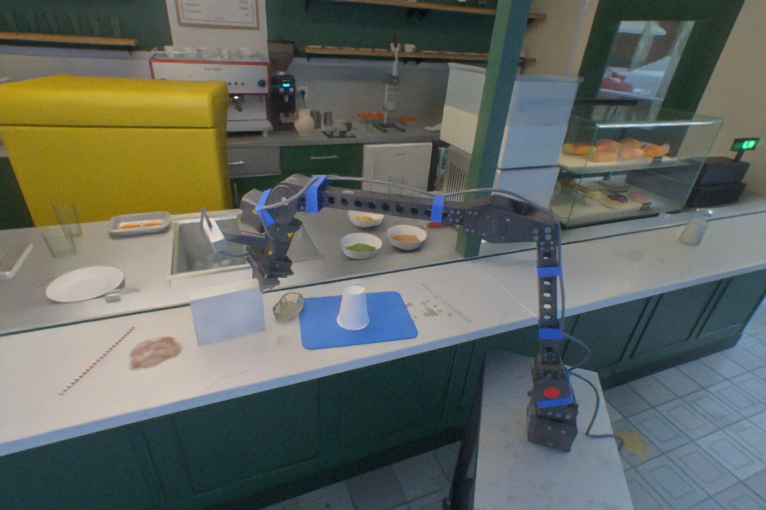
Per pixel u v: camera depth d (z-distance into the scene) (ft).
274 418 4.318
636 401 6.827
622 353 6.603
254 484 4.721
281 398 4.215
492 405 3.235
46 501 3.730
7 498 3.559
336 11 10.001
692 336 7.300
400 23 10.694
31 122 5.300
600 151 5.395
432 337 3.134
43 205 5.803
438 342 3.130
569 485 2.688
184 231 5.033
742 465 5.905
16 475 3.482
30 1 7.967
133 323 3.068
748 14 7.242
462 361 5.073
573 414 2.817
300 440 4.648
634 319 6.208
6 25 8.005
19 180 5.595
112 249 4.319
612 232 4.976
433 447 5.770
